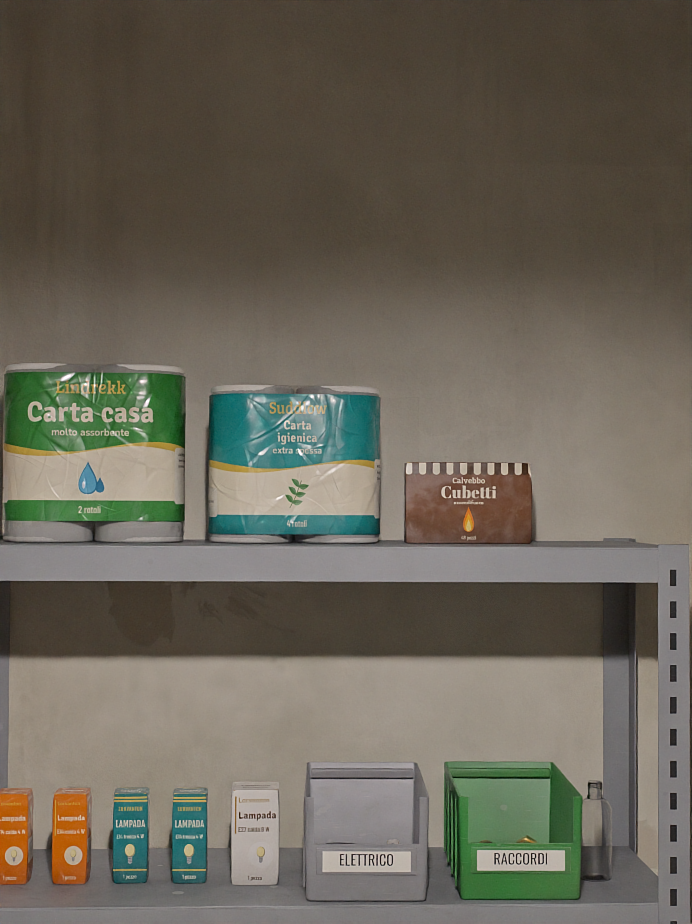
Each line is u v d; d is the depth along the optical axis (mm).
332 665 2027
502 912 1728
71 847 1810
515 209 2058
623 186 2066
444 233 2052
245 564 1726
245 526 1815
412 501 1870
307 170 2046
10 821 1807
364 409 1841
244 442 1818
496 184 2058
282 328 2038
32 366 1816
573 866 1748
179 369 1858
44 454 1810
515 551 1742
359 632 2030
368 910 1721
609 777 2035
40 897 1750
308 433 1827
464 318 2050
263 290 2038
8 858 1806
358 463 1834
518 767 1979
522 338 2053
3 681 2001
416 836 1905
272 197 2043
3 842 1806
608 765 2036
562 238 2060
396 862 1736
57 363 1821
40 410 1811
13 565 1714
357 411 1835
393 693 2030
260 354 2036
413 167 2053
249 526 1815
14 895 1758
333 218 2046
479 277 2053
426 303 2048
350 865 1735
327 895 1736
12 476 1822
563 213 2061
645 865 1920
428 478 1870
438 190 2054
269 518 1818
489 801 1976
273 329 2037
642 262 2064
